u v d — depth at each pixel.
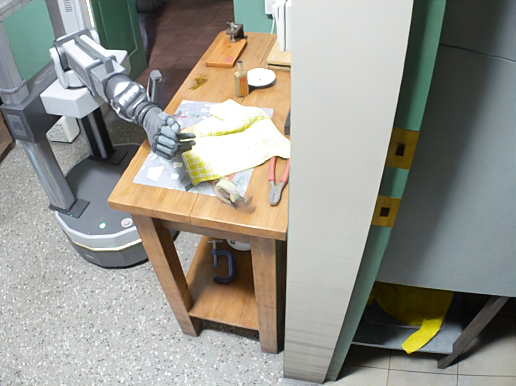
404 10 0.456
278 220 0.946
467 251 0.905
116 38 2.599
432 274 0.998
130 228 1.695
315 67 0.549
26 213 2.100
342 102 0.579
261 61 1.437
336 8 0.478
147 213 0.998
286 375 1.463
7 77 1.247
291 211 0.774
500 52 0.553
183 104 1.268
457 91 0.629
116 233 1.678
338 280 0.906
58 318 1.662
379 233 0.790
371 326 1.437
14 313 1.664
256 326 1.419
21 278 1.803
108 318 1.673
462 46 0.569
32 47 2.240
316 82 0.566
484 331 1.549
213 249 1.621
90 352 1.556
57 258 1.891
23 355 1.519
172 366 1.528
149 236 1.130
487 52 0.562
